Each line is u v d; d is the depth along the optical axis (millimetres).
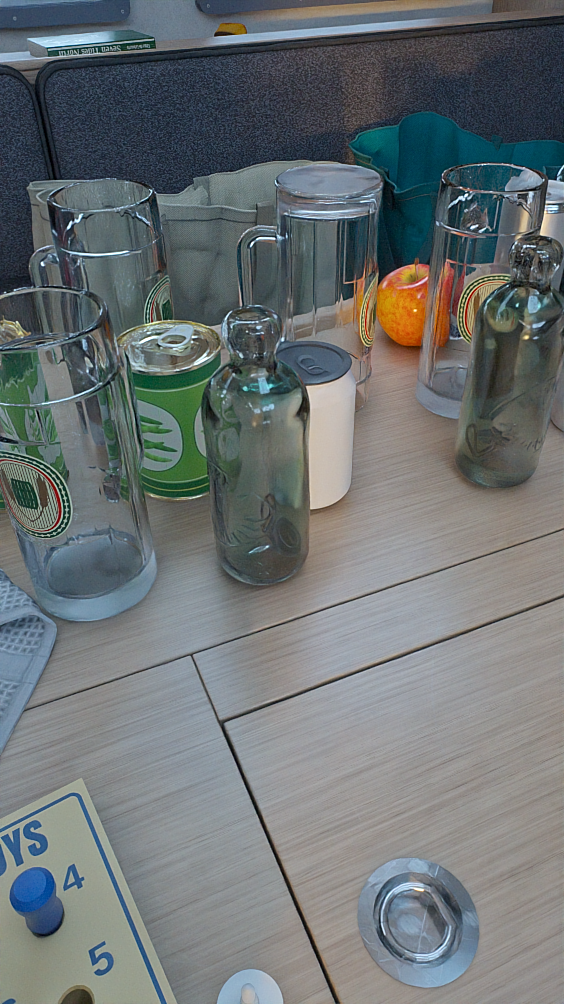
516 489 557
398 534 520
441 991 304
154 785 376
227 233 952
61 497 399
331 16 1611
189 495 550
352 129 1283
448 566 495
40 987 286
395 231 1161
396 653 438
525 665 430
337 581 485
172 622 460
